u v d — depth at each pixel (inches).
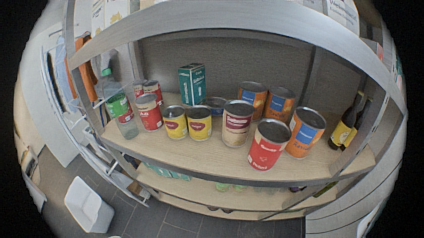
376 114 2.84
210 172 10.46
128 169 19.85
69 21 3.76
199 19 3.82
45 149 30.59
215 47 18.47
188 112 13.14
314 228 14.71
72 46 6.21
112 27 4.30
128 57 20.96
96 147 36.00
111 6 5.70
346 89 14.48
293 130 10.39
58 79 18.85
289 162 10.58
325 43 2.89
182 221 28.07
